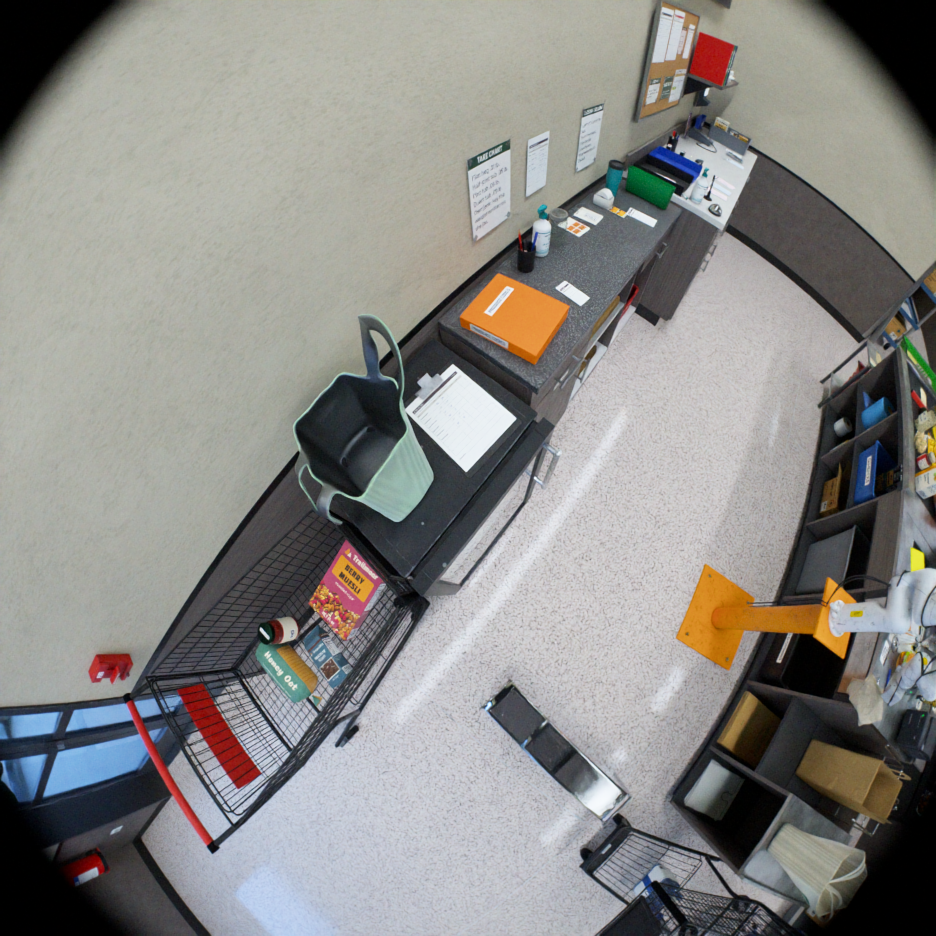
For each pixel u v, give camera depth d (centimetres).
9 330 17.9
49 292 21.7
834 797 52.8
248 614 113.6
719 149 163.7
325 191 52.7
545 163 96.9
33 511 30.1
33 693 32.4
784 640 117.9
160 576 66.9
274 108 33.9
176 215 33.5
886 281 138.7
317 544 132.1
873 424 118.1
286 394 77.9
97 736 74.3
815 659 107.9
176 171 29.1
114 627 56.6
